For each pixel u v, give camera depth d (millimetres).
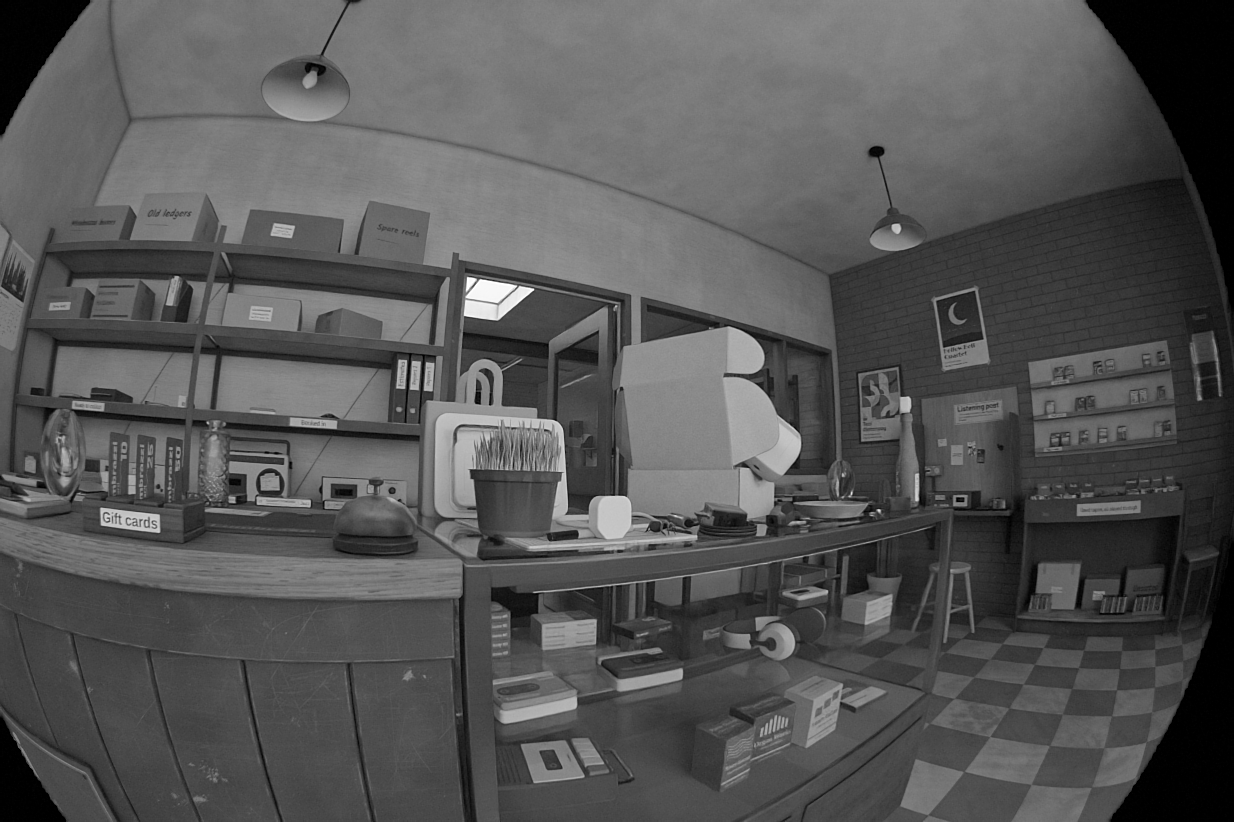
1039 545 2296
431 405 841
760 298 3605
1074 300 2092
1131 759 374
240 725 317
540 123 2359
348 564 371
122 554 269
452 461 792
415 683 408
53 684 201
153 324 1420
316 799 338
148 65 1175
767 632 775
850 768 728
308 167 2104
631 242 3049
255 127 1940
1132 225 1484
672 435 921
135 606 279
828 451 3957
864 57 1573
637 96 2122
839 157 2411
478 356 7818
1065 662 1434
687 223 3308
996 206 2435
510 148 2587
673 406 912
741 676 1212
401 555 415
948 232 2976
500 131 2419
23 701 150
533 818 611
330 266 1923
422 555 424
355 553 395
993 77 1343
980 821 709
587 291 2848
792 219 3243
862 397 3813
